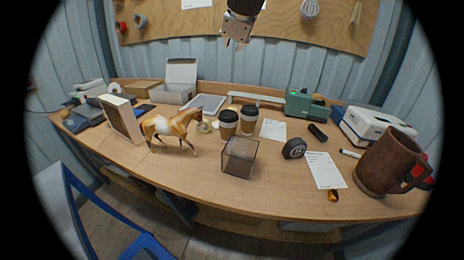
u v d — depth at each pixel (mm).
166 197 443
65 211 138
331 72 644
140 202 902
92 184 844
